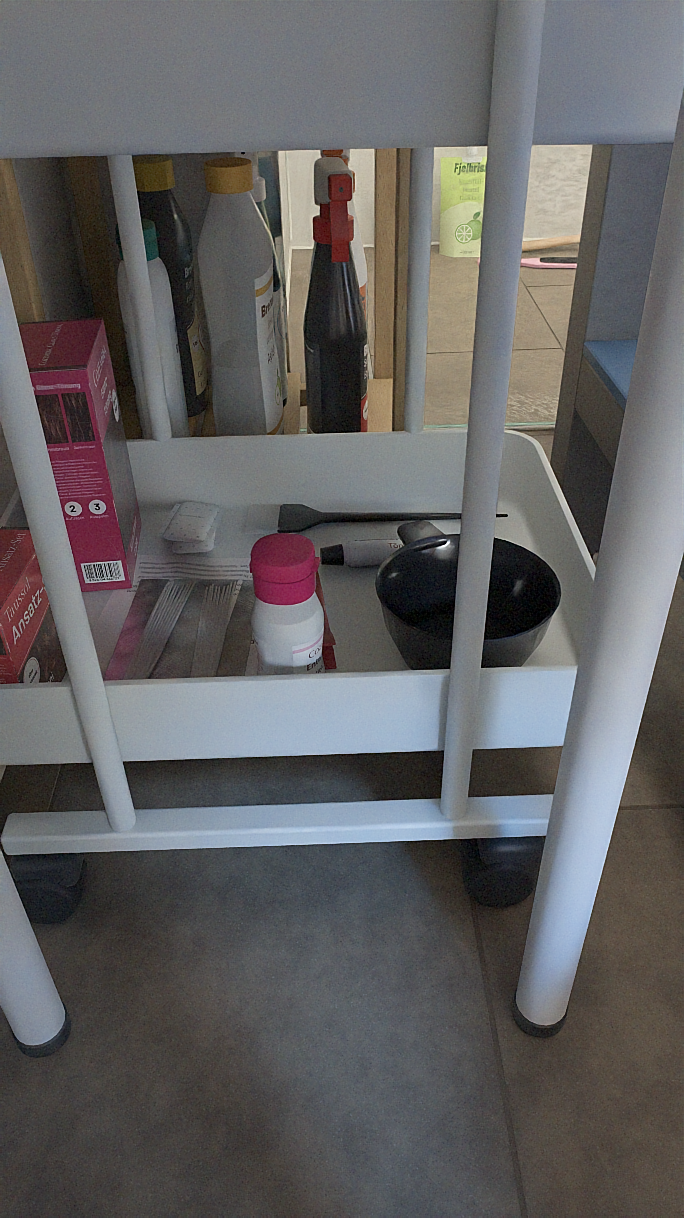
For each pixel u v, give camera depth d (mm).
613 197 683
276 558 473
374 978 555
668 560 320
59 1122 489
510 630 605
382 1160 472
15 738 507
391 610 542
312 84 317
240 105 320
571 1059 513
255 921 588
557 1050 517
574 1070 508
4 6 299
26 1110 495
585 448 813
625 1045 519
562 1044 520
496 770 689
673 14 307
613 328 747
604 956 564
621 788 399
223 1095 500
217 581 658
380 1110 492
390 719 507
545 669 486
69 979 557
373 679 485
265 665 513
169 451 714
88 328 606
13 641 502
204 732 509
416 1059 514
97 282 958
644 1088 499
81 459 589
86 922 589
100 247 937
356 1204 456
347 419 834
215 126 324
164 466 722
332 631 615
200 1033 528
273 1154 475
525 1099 496
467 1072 508
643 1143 477
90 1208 456
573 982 550
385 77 316
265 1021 534
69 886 569
